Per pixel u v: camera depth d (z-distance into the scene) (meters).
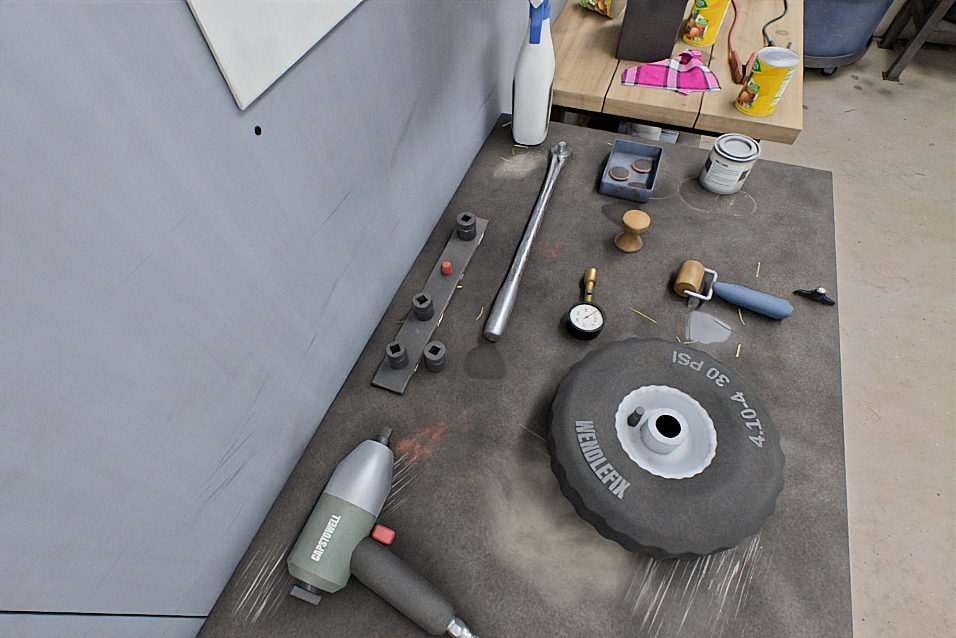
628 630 0.486
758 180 0.850
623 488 0.483
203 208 0.357
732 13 1.196
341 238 0.553
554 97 1.062
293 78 0.407
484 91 0.873
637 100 1.006
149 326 0.342
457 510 0.560
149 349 0.348
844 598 0.492
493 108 0.952
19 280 0.257
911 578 1.227
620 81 1.050
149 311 0.339
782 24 1.154
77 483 0.324
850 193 2.017
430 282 0.746
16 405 0.273
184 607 0.473
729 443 0.509
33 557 0.309
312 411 0.606
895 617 1.182
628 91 1.026
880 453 1.407
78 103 0.259
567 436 0.520
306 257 0.499
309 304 0.529
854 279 1.765
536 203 0.845
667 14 0.992
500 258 0.777
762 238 0.773
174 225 0.338
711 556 0.520
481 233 0.800
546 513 0.553
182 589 0.462
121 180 0.293
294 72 0.406
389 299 0.735
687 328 0.684
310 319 0.540
